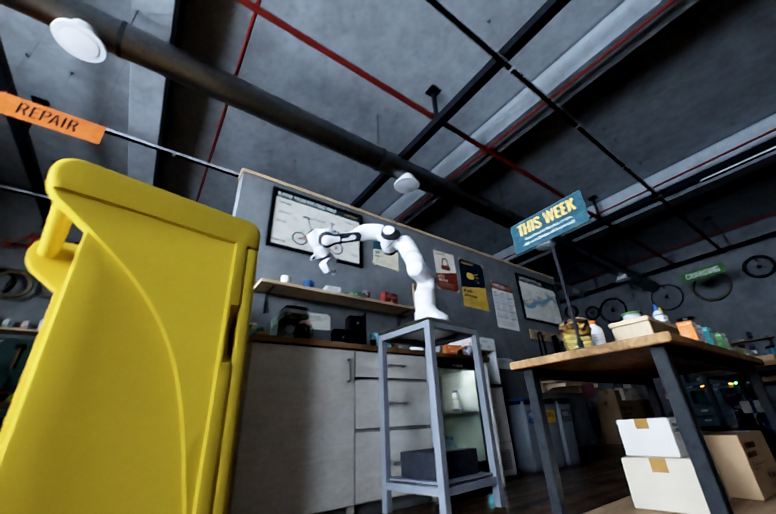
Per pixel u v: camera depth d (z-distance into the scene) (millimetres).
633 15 3119
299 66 3652
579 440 4084
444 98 4103
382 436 1607
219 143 4558
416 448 2058
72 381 960
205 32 3297
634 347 928
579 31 3468
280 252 2674
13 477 829
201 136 4437
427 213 6327
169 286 1207
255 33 3328
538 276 5027
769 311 6803
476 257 4257
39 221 5095
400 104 4148
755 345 6857
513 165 4661
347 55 3570
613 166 5390
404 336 1859
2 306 4535
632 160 5284
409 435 2063
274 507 1520
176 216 1288
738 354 1259
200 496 1065
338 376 1936
